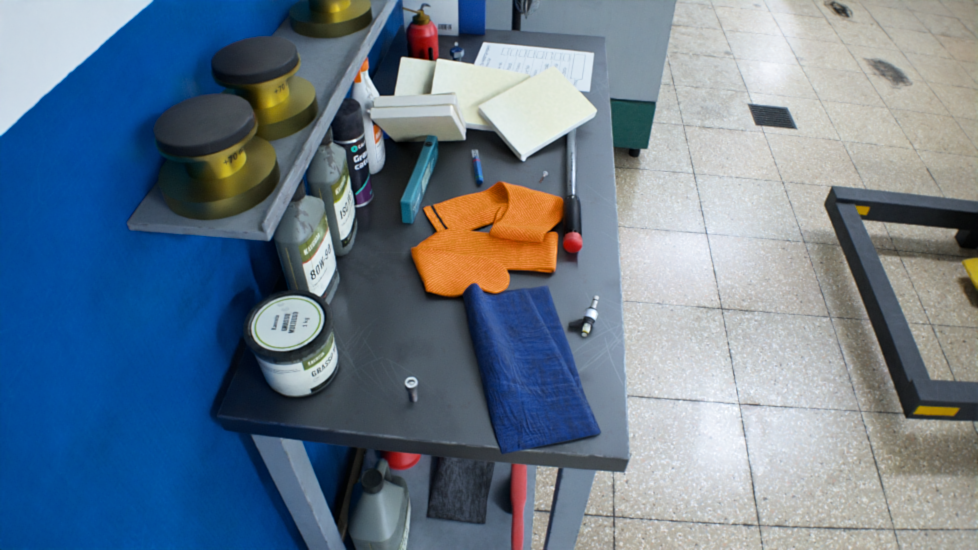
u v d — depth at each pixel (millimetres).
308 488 1097
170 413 805
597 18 2441
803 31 3989
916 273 2396
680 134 3045
